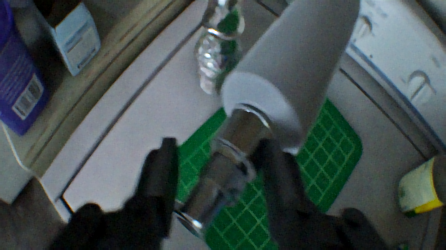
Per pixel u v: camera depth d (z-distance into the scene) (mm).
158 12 503
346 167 411
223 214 359
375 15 433
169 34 461
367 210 390
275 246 351
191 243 340
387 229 381
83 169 350
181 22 475
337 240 80
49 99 377
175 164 119
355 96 471
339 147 423
